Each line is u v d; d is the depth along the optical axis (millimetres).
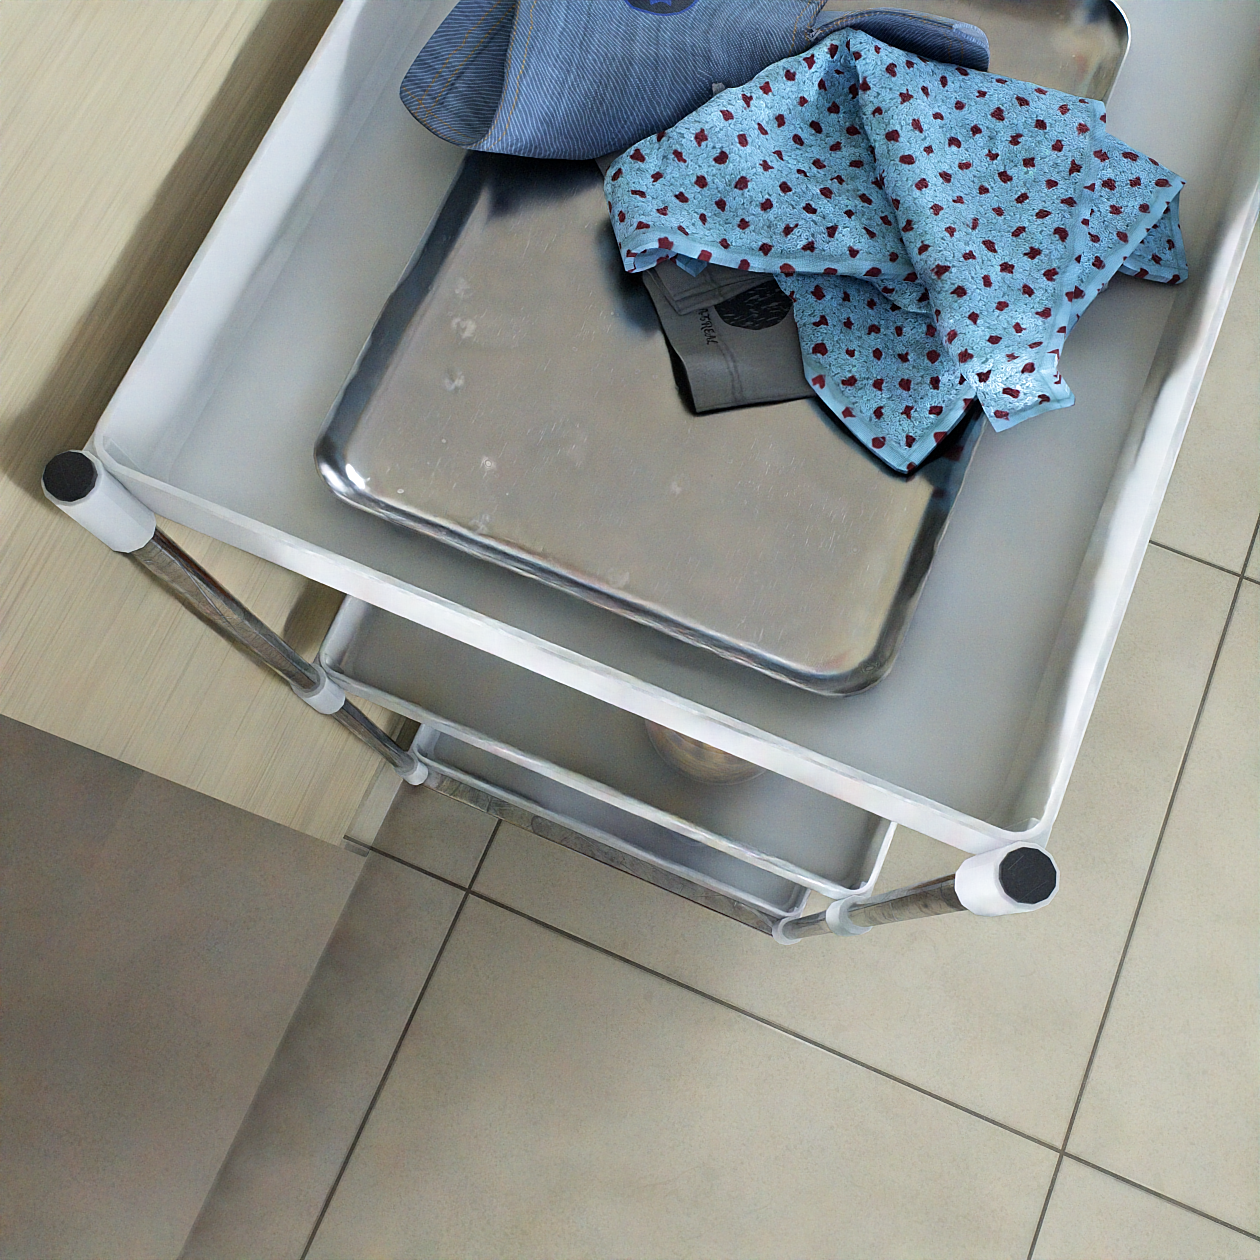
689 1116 1143
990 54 551
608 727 811
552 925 1189
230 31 493
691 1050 1159
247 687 771
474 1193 1127
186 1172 1132
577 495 497
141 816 1218
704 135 489
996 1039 1160
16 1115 1146
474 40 522
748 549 491
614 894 1196
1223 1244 1114
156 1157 1136
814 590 486
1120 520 483
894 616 475
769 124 500
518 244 527
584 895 1196
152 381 476
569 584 481
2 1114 1146
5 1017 1169
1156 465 462
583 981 1175
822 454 501
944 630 483
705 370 496
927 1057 1156
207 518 461
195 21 470
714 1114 1144
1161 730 1236
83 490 446
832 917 755
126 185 469
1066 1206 1122
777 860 744
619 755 806
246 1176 1131
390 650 825
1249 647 1258
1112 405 508
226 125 516
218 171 523
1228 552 1285
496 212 531
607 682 440
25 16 389
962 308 481
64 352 473
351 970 1179
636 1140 1138
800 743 471
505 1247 1115
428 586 488
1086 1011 1166
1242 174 517
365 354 495
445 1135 1140
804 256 492
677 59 507
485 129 516
